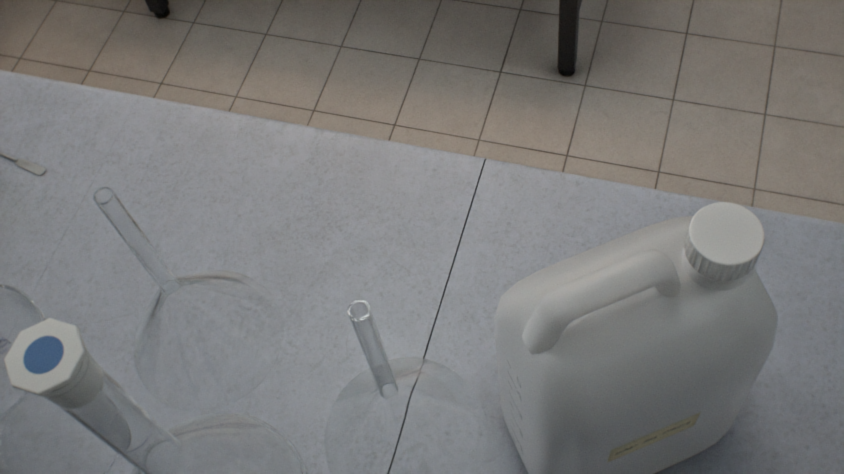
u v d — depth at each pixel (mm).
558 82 2184
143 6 2440
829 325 884
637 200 973
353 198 1008
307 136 1056
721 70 2156
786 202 1966
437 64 2246
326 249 979
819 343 876
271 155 1048
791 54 2160
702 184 2008
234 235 999
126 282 983
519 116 2145
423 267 958
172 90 2285
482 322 920
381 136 2154
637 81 2163
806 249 926
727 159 2033
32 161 1076
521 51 2241
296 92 2244
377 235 982
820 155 2016
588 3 2297
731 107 2101
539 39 2255
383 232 983
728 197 1986
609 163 2057
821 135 2041
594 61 2205
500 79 2205
